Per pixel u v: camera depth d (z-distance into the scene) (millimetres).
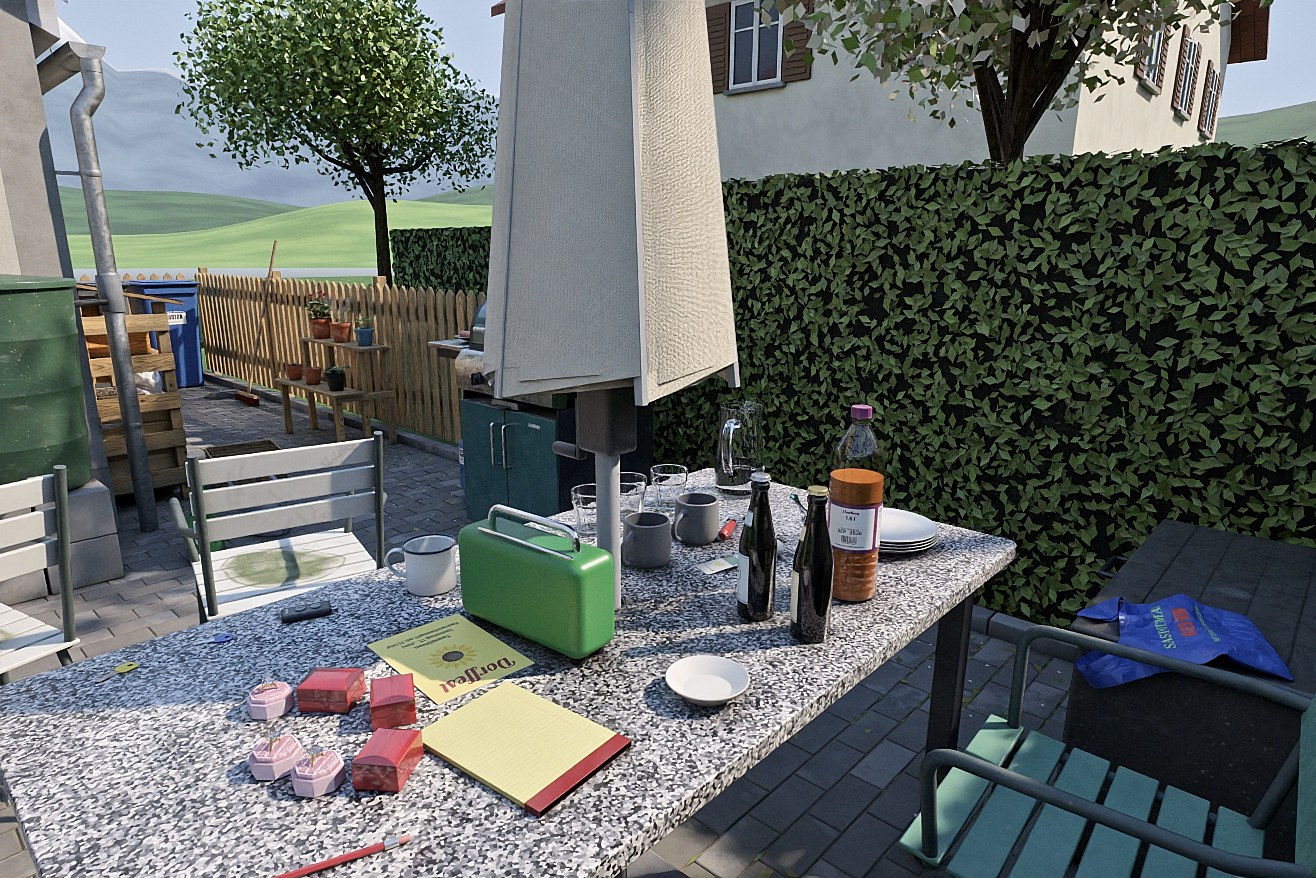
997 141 5037
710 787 843
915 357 2836
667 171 985
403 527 3735
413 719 933
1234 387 2202
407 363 5322
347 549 2269
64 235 3315
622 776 843
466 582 1166
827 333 3072
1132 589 1760
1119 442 2433
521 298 1000
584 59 941
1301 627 1584
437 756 874
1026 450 2631
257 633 1153
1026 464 2623
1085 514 2540
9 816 1822
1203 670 1237
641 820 778
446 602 1258
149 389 6712
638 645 1124
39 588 2950
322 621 1191
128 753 877
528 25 952
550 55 949
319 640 1133
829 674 1049
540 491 3140
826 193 2957
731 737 912
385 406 5647
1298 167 2025
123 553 3397
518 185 983
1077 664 1567
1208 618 1565
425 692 998
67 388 2951
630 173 948
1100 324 2411
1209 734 1469
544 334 998
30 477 2815
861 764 2024
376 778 813
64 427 2956
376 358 5611
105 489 3054
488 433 3321
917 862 1699
